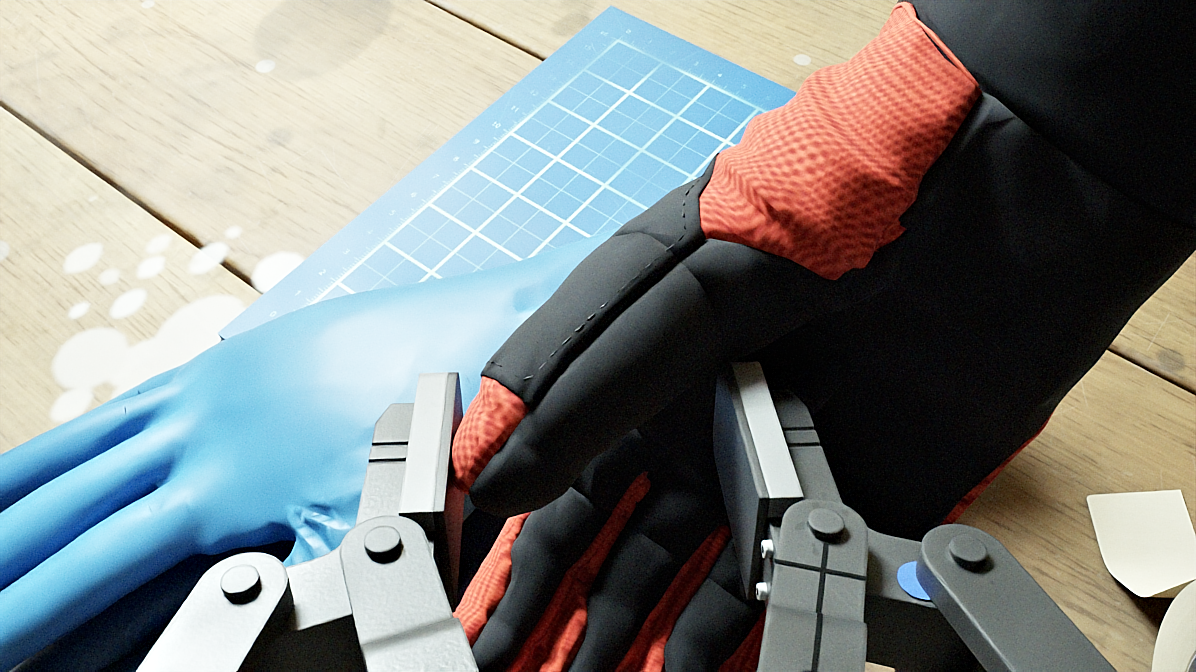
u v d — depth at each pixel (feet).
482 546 0.965
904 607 0.455
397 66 1.520
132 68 1.531
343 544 0.462
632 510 0.755
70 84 1.512
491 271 1.040
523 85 1.473
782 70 1.497
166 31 1.580
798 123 0.575
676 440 0.728
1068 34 0.561
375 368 0.948
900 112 0.572
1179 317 1.222
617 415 0.527
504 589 0.725
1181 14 0.542
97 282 1.288
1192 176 0.577
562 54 1.511
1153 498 1.081
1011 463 1.113
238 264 1.303
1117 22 0.551
